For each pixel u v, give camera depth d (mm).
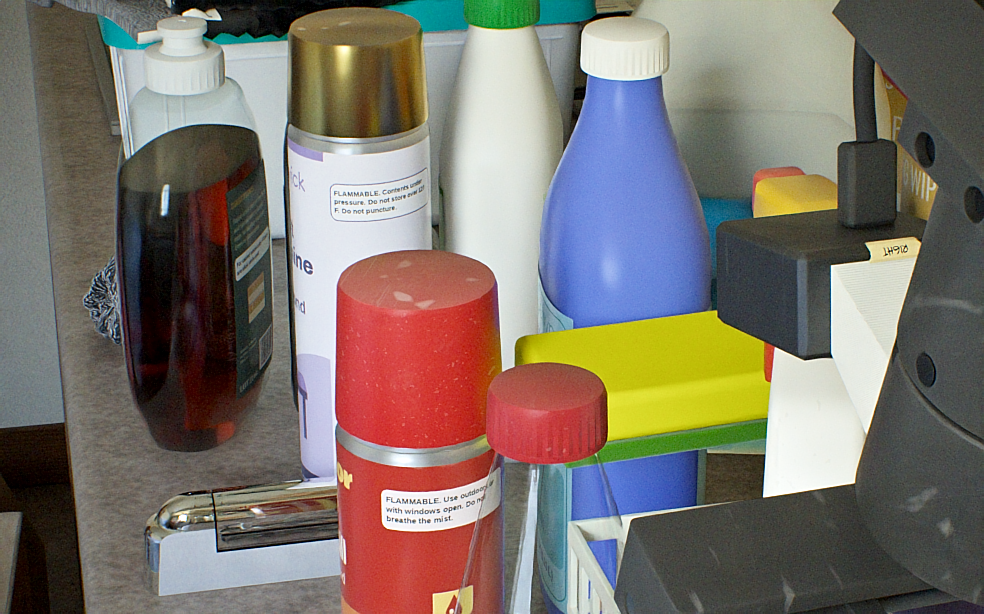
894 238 517
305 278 1116
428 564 922
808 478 658
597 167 992
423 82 1092
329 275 1106
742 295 533
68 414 1279
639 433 922
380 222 1095
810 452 659
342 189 1086
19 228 3047
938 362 442
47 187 1580
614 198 986
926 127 418
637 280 981
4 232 3045
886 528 469
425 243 1119
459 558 925
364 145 1080
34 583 2649
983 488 447
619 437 920
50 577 2970
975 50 393
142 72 1422
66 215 1529
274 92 1446
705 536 467
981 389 436
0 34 2942
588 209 989
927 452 452
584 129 1003
